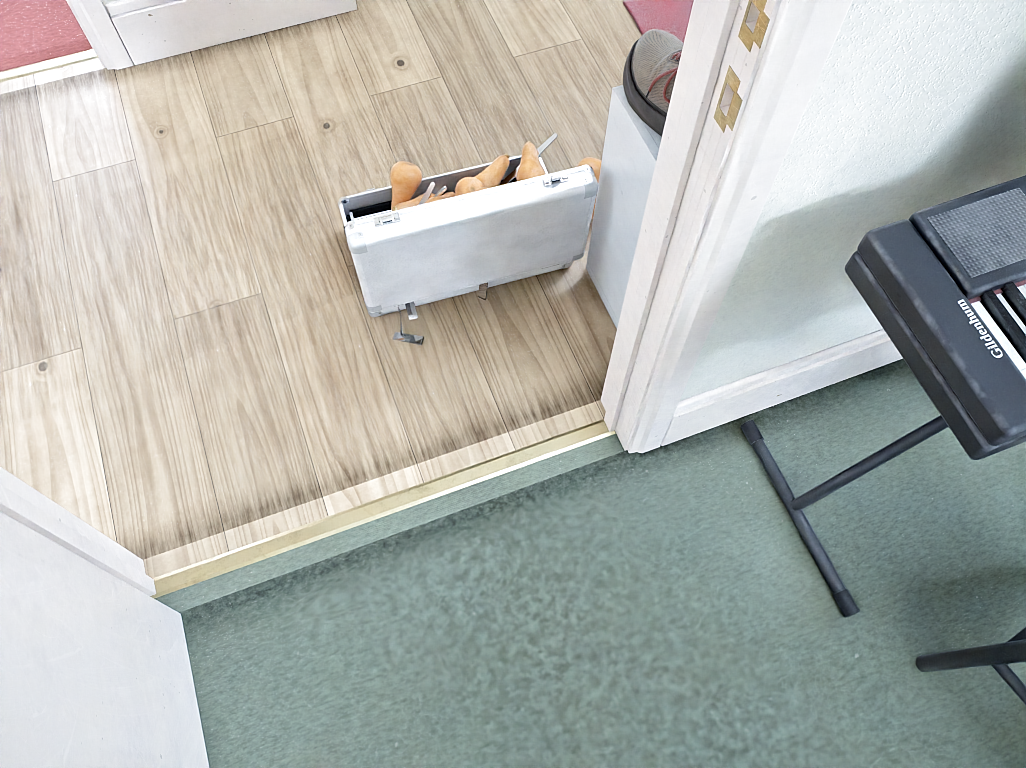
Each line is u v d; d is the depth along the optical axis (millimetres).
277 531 1570
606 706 1438
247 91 2063
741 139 863
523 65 2111
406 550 1556
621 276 1633
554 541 1566
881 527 1583
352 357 1735
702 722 1428
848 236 1178
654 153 1311
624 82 1352
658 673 1463
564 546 1562
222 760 1395
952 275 905
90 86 2066
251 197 1918
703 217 986
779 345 1456
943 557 1559
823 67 796
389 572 1537
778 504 1602
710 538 1571
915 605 1519
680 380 1376
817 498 1542
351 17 2182
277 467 1626
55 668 971
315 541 1562
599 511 1593
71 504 1590
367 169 1957
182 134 2000
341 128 2012
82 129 2004
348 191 1928
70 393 1693
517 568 1543
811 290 1297
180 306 1787
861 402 1700
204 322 1770
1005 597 1527
